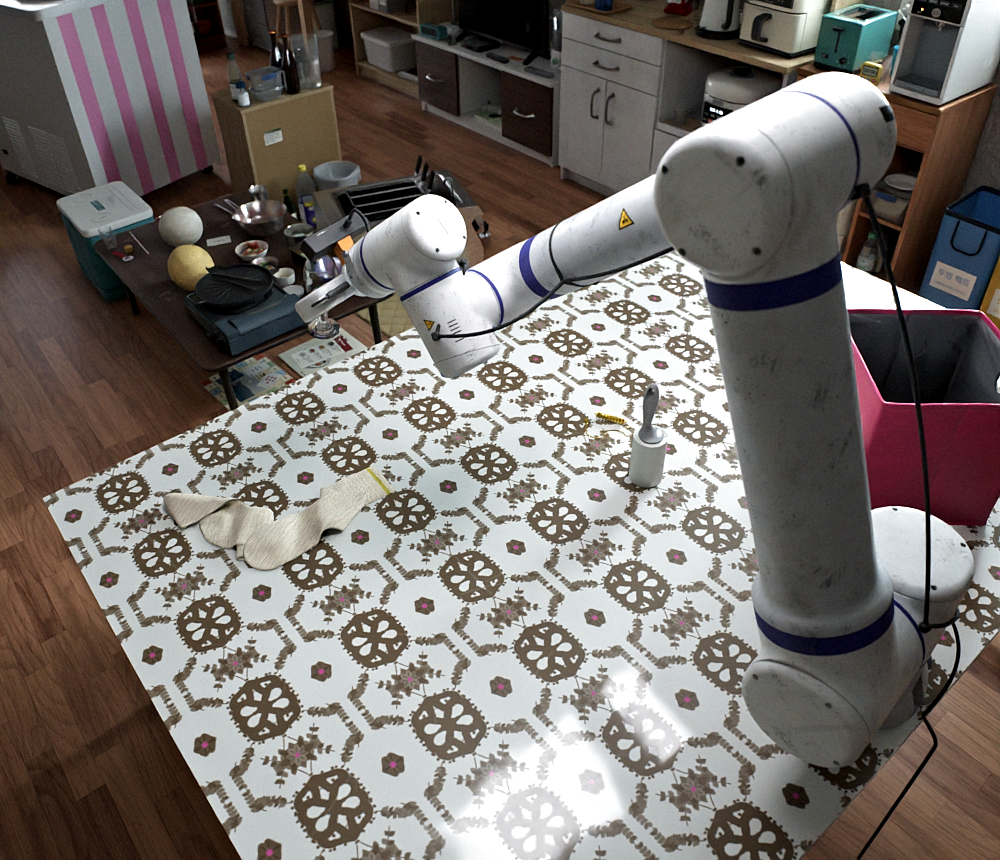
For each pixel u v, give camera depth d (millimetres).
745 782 1102
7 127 4055
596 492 1529
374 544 1443
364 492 1518
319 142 3797
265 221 3162
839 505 837
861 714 906
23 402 2914
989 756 1837
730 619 1307
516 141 4445
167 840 1738
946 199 3023
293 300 2598
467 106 4754
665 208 758
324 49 5557
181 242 3011
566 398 1739
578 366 1823
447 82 4696
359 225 1326
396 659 1265
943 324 1488
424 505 1513
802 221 715
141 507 1521
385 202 3350
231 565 1412
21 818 1774
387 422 1692
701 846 1038
